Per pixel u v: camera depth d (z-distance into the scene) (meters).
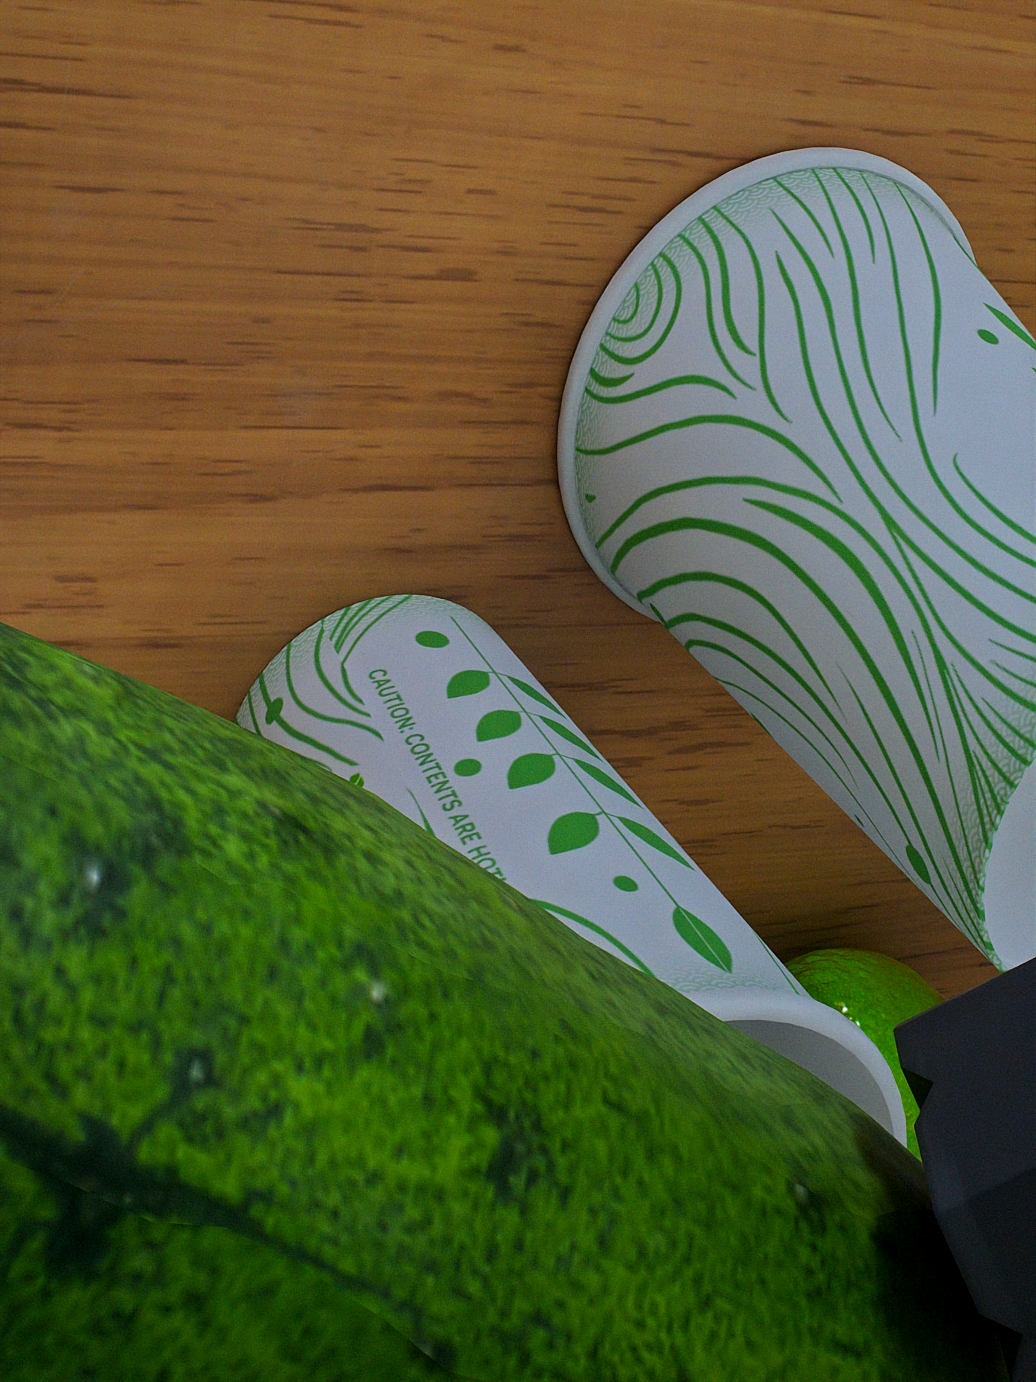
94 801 0.102
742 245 0.372
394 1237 0.104
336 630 0.383
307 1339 0.102
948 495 0.330
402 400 0.375
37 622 0.364
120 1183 0.097
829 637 0.335
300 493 0.374
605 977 0.126
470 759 0.350
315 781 0.118
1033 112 0.403
